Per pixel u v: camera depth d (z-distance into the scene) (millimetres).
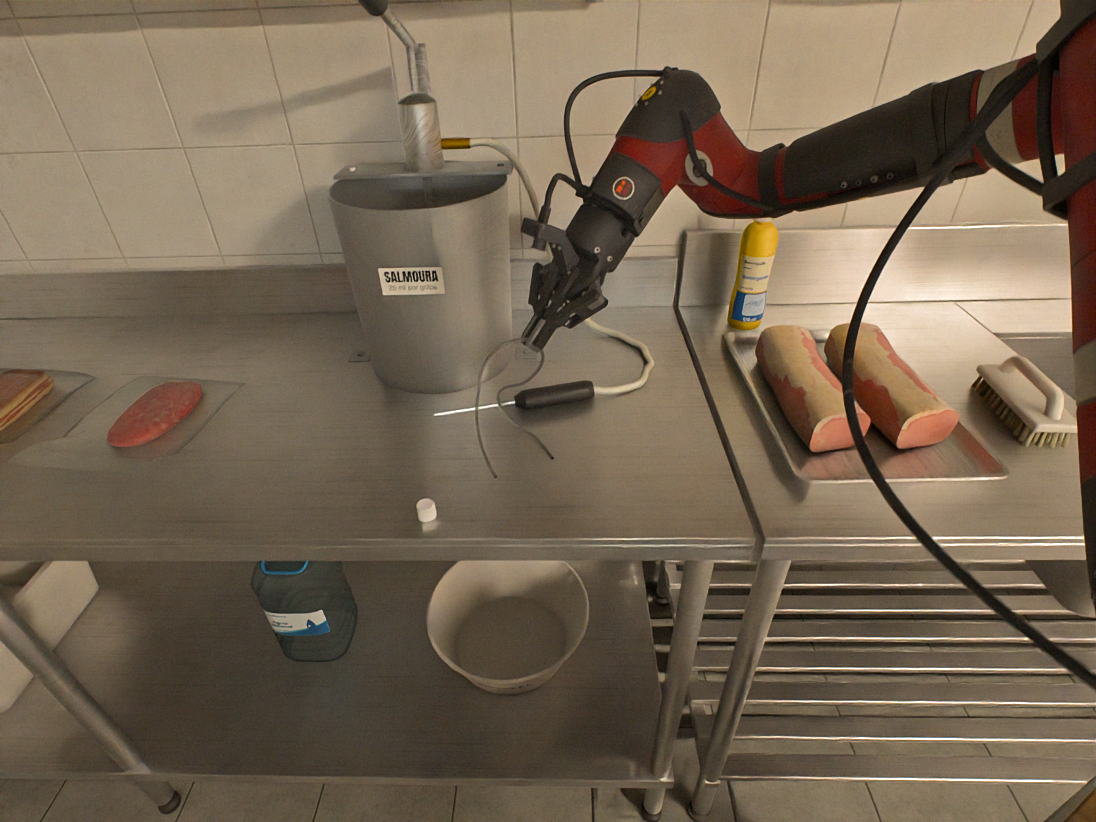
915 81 980
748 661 910
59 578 1421
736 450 838
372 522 750
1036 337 1082
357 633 1427
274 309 1238
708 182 669
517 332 1143
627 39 958
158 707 1296
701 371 1015
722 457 827
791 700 1258
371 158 1076
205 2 946
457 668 1193
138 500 799
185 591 1546
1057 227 1093
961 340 1059
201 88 1018
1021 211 1096
